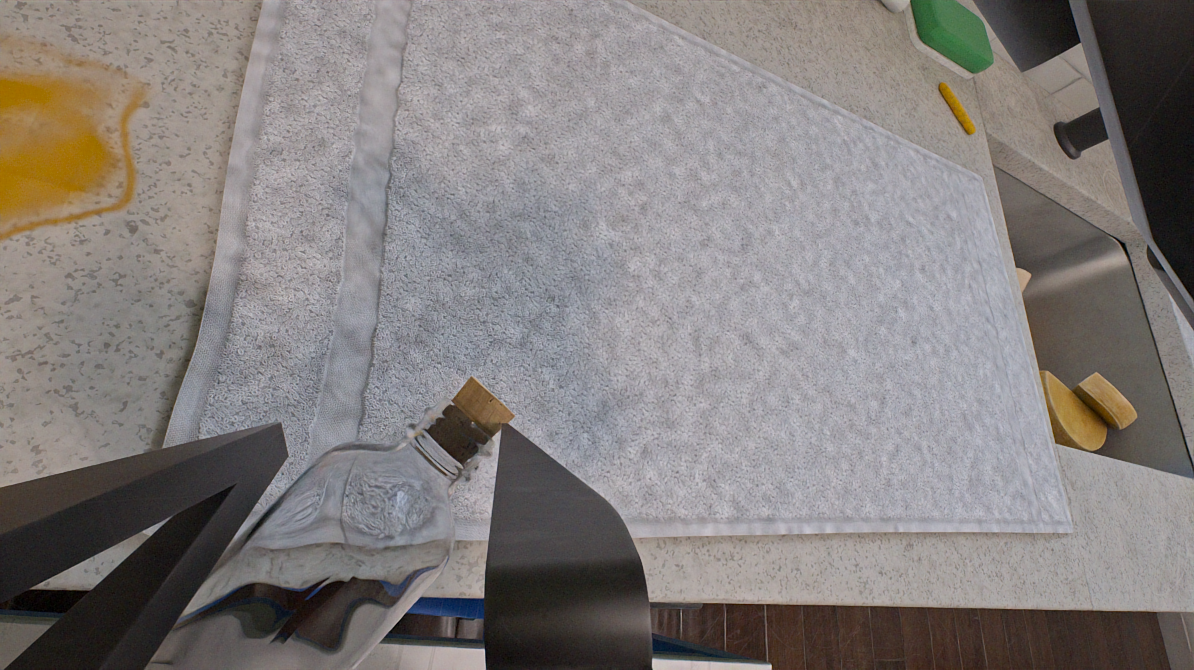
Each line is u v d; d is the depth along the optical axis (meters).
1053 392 0.748
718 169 0.398
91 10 0.239
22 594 0.814
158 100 0.241
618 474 0.292
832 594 0.343
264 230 0.243
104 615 0.102
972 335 0.499
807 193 0.441
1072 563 0.480
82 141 0.223
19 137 0.215
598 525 0.082
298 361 0.235
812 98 0.484
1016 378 0.515
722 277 0.369
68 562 0.088
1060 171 0.727
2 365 0.194
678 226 0.363
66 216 0.214
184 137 0.242
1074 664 1.978
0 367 0.194
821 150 0.468
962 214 0.555
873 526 0.371
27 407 0.194
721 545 0.314
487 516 0.254
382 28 0.300
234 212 0.239
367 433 0.240
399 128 0.288
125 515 0.097
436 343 0.265
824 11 0.547
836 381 0.394
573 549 0.075
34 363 0.198
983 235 0.564
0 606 0.800
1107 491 0.545
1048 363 0.903
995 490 0.449
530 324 0.292
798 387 0.374
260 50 0.265
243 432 0.130
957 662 1.700
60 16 0.233
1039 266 0.918
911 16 0.625
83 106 0.227
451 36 0.320
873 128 0.520
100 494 0.093
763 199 0.413
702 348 0.344
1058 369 0.890
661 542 0.297
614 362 0.310
